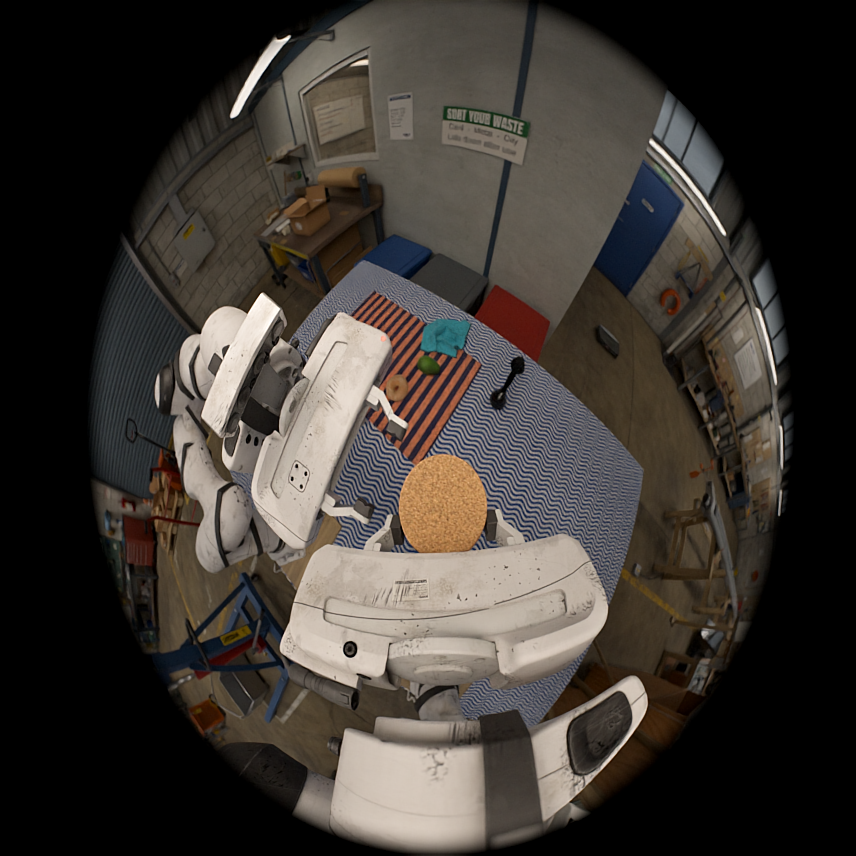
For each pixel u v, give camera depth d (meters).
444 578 0.106
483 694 0.418
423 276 1.216
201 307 1.388
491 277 1.274
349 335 0.184
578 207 0.590
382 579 0.105
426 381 0.755
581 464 0.683
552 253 0.872
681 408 1.835
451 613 0.088
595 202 0.510
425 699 0.278
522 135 0.469
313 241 1.027
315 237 1.045
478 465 0.676
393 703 0.896
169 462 0.978
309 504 0.149
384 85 0.403
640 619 0.995
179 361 0.175
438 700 0.272
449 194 0.953
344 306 0.869
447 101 0.455
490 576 0.103
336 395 0.172
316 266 1.107
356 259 1.528
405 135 0.702
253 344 0.096
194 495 0.208
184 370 0.169
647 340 2.170
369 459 0.669
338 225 1.078
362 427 0.700
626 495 0.641
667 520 1.328
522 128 0.439
